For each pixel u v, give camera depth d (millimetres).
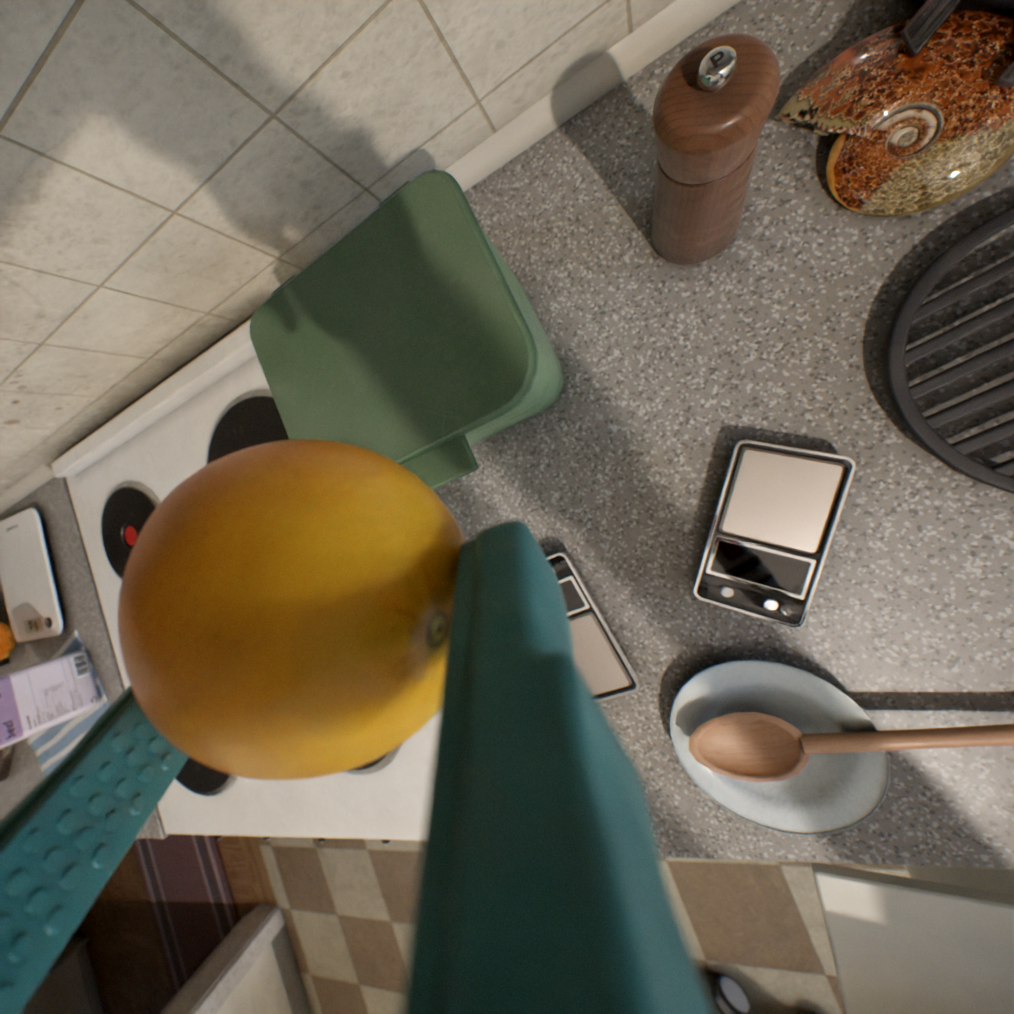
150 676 68
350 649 64
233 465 81
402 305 279
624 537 383
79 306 421
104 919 2549
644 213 362
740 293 337
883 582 311
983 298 282
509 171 407
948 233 287
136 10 229
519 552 68
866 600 316
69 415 620
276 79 285
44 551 778
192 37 248
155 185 327
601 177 374
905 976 333
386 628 67
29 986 64
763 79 194
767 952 1137
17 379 498
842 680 324
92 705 732
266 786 591
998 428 271
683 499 362
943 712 302
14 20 217
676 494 364
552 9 302
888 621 311
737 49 197
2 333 421
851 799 313
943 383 280
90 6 222
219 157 323
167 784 90
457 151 395
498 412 258
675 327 357
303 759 67
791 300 324
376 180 396
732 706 347
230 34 253
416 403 279
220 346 537
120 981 2513
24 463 723
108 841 78
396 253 278
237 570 66
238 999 1689
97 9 223
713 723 333
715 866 1177
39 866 70
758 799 338
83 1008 2514
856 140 289
